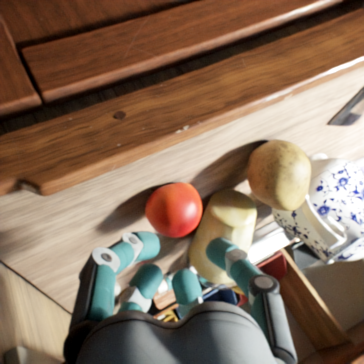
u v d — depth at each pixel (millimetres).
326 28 316
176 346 121
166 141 246
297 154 330
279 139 354
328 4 353
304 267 1007
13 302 294
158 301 632
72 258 361
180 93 267
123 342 119
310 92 334
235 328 122
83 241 343
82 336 139
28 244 296
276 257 878
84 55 292
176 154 300
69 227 308
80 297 160
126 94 292
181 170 328
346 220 433
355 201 438
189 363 117
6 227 262
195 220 319
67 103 284
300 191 344
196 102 262
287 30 347
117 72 286
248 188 462
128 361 115
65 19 326
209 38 310
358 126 482
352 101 394
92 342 124
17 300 306
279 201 336
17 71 278
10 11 328
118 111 254
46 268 349
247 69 285
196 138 296
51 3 338
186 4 347
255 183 340
